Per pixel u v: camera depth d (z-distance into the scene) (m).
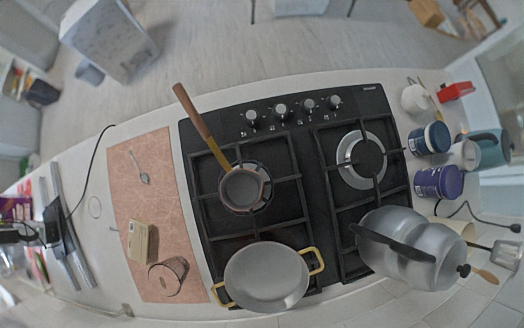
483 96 0.795
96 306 0.405
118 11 0.769
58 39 1.382
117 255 0.426
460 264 0.160
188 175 0.439
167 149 0.451
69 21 0.571
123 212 0.436
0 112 0.609
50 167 0.417
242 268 0.380
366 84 0.461
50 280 0.401
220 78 1.408
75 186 0.442
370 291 0.395
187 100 0.283
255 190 0.391
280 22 1.461
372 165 0.414
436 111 0.452
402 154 0.423
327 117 0.452
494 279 0.145
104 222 0.434
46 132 1.382
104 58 1.003
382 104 0.456
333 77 0.470
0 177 0.779
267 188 0.435
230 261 0.361
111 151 0.450
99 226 0.433
